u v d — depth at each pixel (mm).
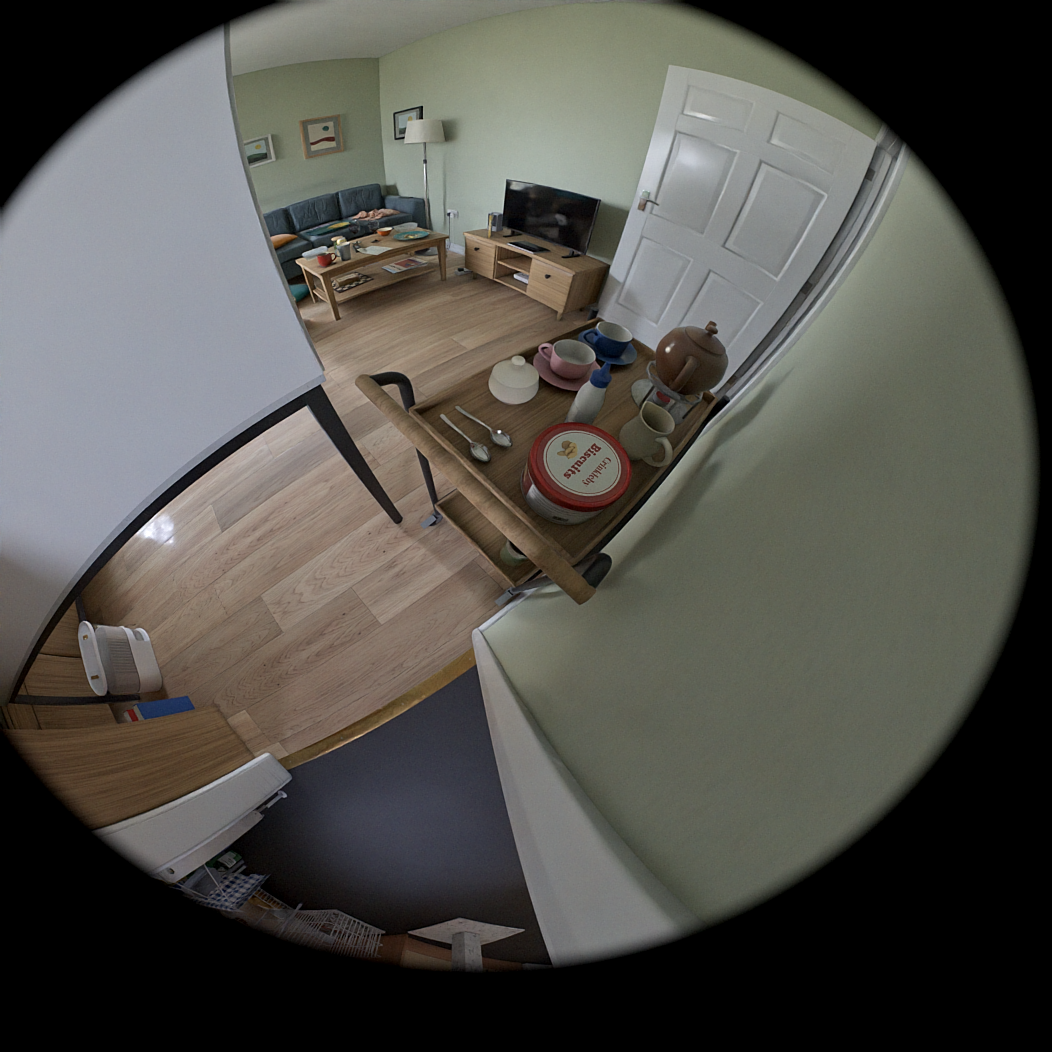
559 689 199
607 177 1073
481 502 320
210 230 153
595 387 413
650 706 107
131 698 506
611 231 1379
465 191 1803
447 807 582
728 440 461
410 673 878
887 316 87
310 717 743
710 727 65
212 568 987
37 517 125
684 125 463
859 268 160
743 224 724
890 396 77
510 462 494
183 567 965
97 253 72
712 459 471
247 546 1055
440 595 1027
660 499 612
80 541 209
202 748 427
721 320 1196
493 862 393
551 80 567
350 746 701
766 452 254
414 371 1559
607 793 63
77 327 101
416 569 1070
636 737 90
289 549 1069
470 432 520
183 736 405
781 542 130
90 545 229
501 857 413
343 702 796
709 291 1139
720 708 71
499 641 572
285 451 1290
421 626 968
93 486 208
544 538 408
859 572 57
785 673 59
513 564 856
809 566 92
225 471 1220
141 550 961
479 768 691
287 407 432
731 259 912
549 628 406
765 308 943
